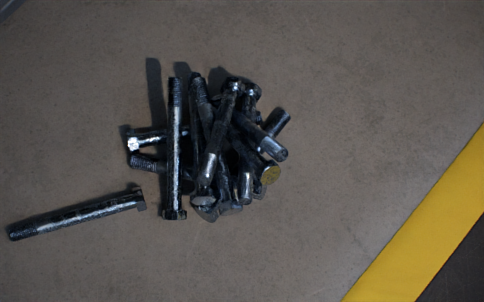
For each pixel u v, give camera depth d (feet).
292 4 3.529
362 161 3.296
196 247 3.194
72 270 3.171
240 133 3.160
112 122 3.364
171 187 3.165
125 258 3.184
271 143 2.985
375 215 3.224
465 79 3.408
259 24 3.499
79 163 3.310
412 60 3.438
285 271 3.159
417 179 3.269
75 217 3.179
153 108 3.381
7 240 3.212
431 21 3.498
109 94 3.404
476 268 3.117
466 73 3.417
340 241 3.193
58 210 3.248
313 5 3.526
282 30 3.488
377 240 3.192
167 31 3.494
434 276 3.113
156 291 3.141
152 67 3.440
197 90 3.203
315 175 3.280
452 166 3.273
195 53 3.458
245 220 3.226
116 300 3.132
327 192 3.257
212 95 3.396
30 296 3.140
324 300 3.121
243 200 3.061
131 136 3.250
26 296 3.140
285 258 3.175
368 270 3.144
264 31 3.488
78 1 3.549
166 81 3.419
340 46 3.462
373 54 3.448
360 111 3.366
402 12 3.513
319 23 3.498
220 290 3.139
